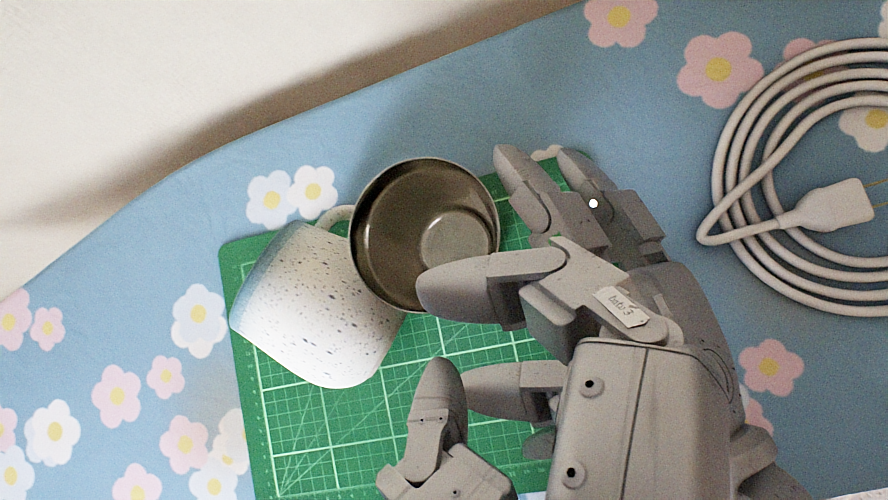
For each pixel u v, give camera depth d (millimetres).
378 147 386
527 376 206
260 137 411
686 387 116
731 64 333
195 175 423
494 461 348
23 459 444
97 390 431
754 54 330
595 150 349
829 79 314
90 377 433
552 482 114
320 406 380
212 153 422
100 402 429
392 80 388
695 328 239
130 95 391
